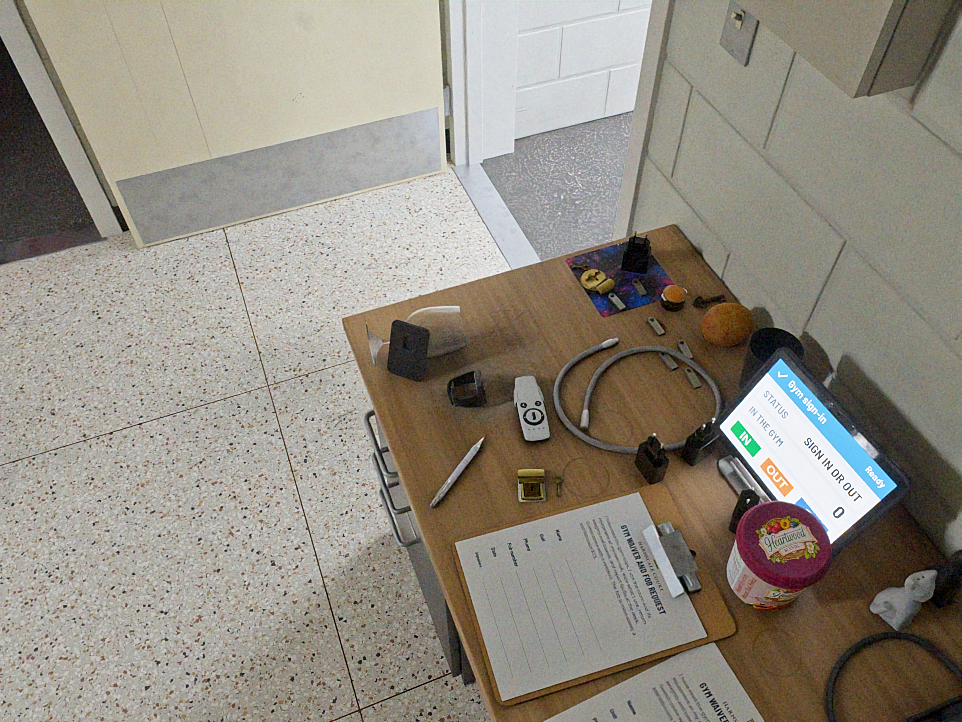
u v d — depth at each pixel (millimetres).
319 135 2476
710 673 983
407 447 1189
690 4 1264
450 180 2757
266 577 1850
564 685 971
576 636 1006
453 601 1041
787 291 1244
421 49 2395
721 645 1005
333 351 2276
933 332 992
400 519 1758
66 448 2070
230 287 2434
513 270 1423
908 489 962
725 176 1311
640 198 1609
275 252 2531
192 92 2222
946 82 870
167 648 1747
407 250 2537
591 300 1378
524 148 2870
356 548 1895
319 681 1703
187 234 2559
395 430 1208
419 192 2716
